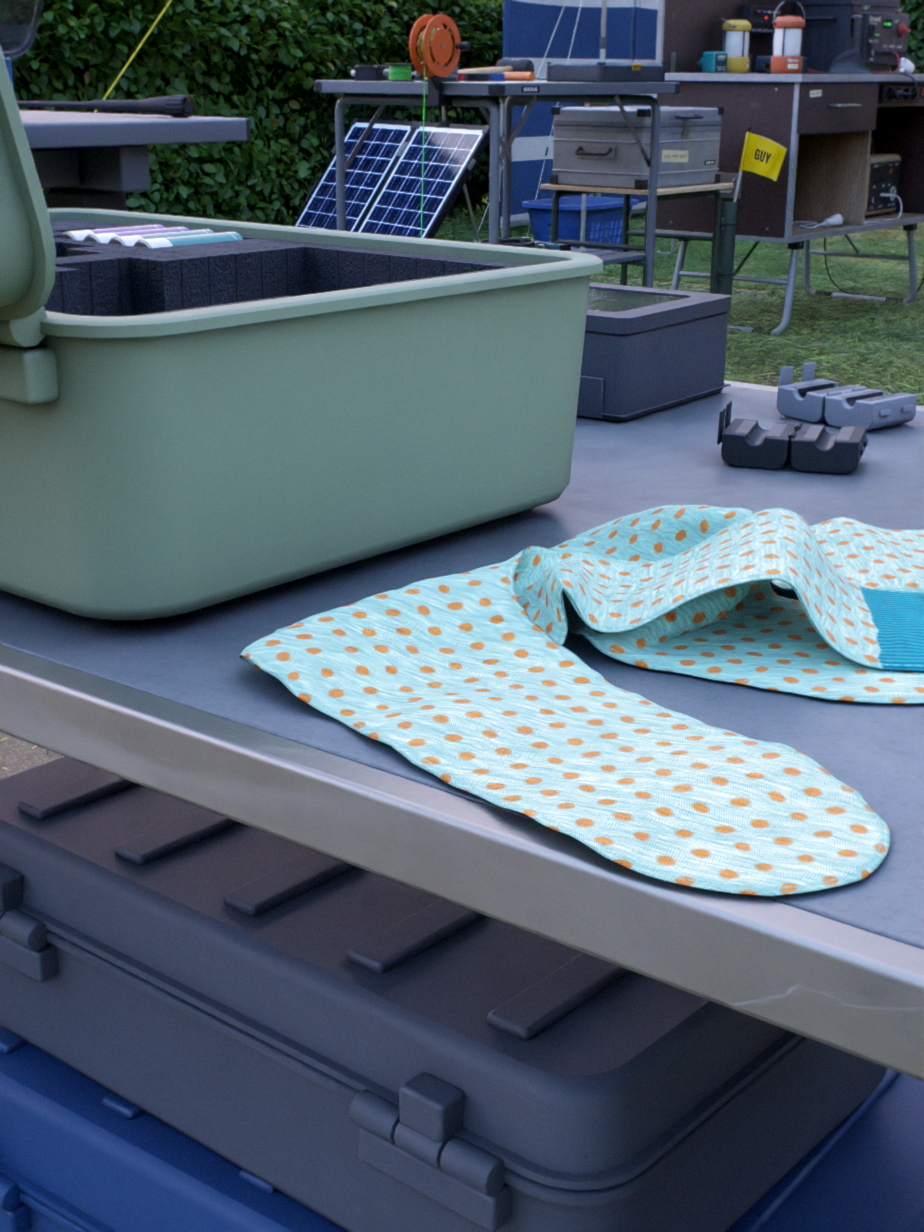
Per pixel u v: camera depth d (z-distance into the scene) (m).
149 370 0.431
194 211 6.733
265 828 0.388
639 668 0.440
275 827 0.386
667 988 0.583
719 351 0.807
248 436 0.462
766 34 5.345
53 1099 0.706
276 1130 0.621
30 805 0.715
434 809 0.355
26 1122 0.708
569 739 0.387
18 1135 0.713
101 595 0.452
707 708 0.413
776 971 0.308
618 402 0.744
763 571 0.432
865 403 0.725
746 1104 0.594
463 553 0.544
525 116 3.804
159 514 0.446
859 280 6.299
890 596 0.490
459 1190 0.545
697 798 0.353
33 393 0.429
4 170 0.385
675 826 0.341
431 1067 0.557
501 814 0.353
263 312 0.450
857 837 0.339
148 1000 0.653
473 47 7.832
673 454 0.687
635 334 0.740
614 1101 0.528
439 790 0.365
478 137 5.991
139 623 0.473
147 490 0.443
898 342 4.742
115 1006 0.670
